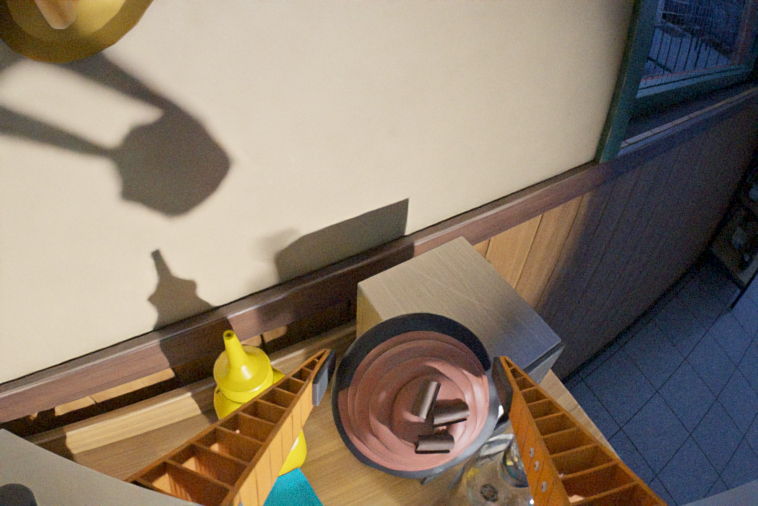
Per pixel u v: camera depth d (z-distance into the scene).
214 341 0.389
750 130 1.062
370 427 0.147
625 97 0.457
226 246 0.346
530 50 0.356
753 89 0.853
